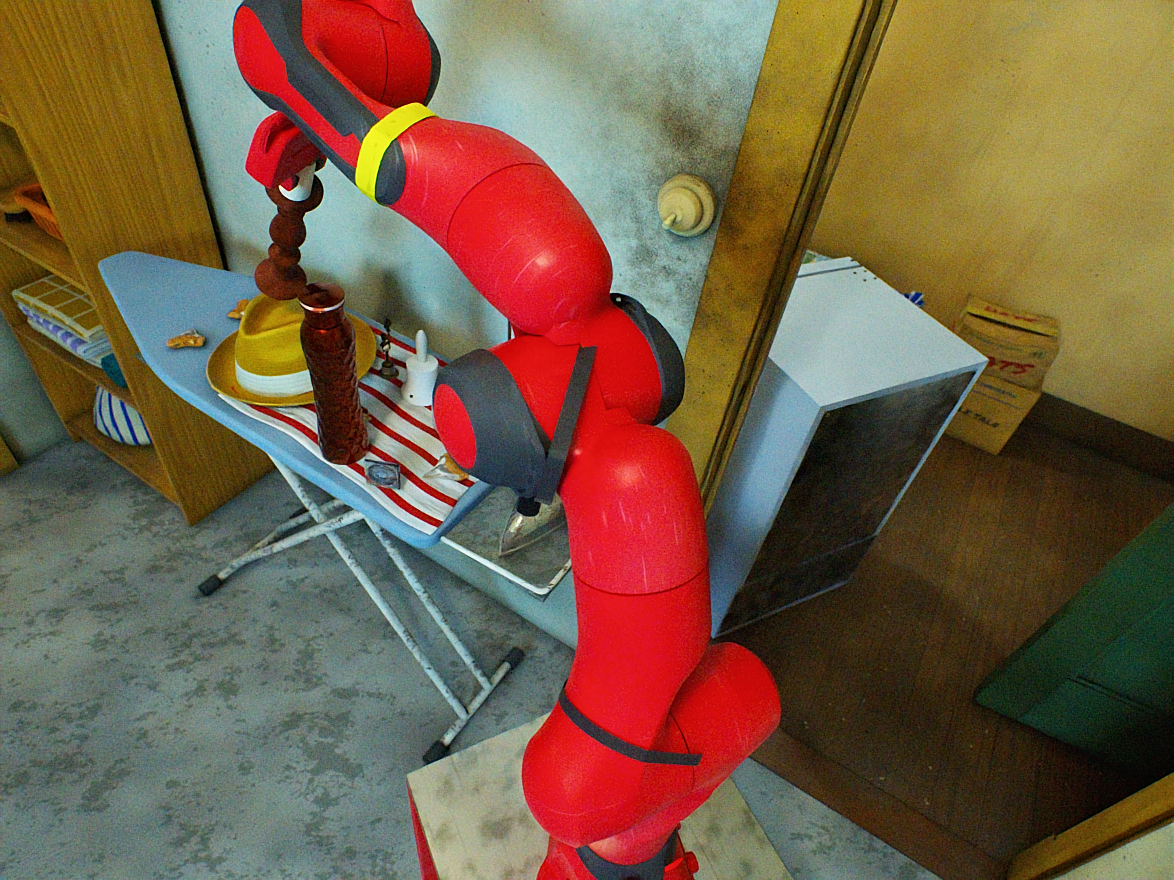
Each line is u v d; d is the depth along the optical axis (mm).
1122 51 2054
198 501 1962
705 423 1154
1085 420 2648
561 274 506
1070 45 2106
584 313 539
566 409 520
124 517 1981
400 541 2030
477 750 940
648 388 573
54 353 1800
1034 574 2207
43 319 1776
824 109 801
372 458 1090
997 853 1587
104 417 1981
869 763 1705
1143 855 1123
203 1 1266
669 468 505
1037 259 2457
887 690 1855
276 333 1112
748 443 1549
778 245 920
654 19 864
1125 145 2164
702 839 890
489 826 874
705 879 857
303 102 585
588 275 517
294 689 1680
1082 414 2645
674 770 584
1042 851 1468
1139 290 2347
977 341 2403
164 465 1812
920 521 2321
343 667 1735
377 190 562
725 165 918
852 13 735
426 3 1023
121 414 1973
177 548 1927
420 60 667
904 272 2726
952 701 1852
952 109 2350
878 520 1850
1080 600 1522
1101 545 2333
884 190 2602
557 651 1833
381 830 1482
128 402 1703
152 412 1705
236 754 1559
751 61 831
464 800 892
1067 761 1766
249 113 1367
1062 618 1569
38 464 2083
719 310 1022
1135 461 2632
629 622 531
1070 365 2587
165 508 2020
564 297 516
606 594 529
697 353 1086
